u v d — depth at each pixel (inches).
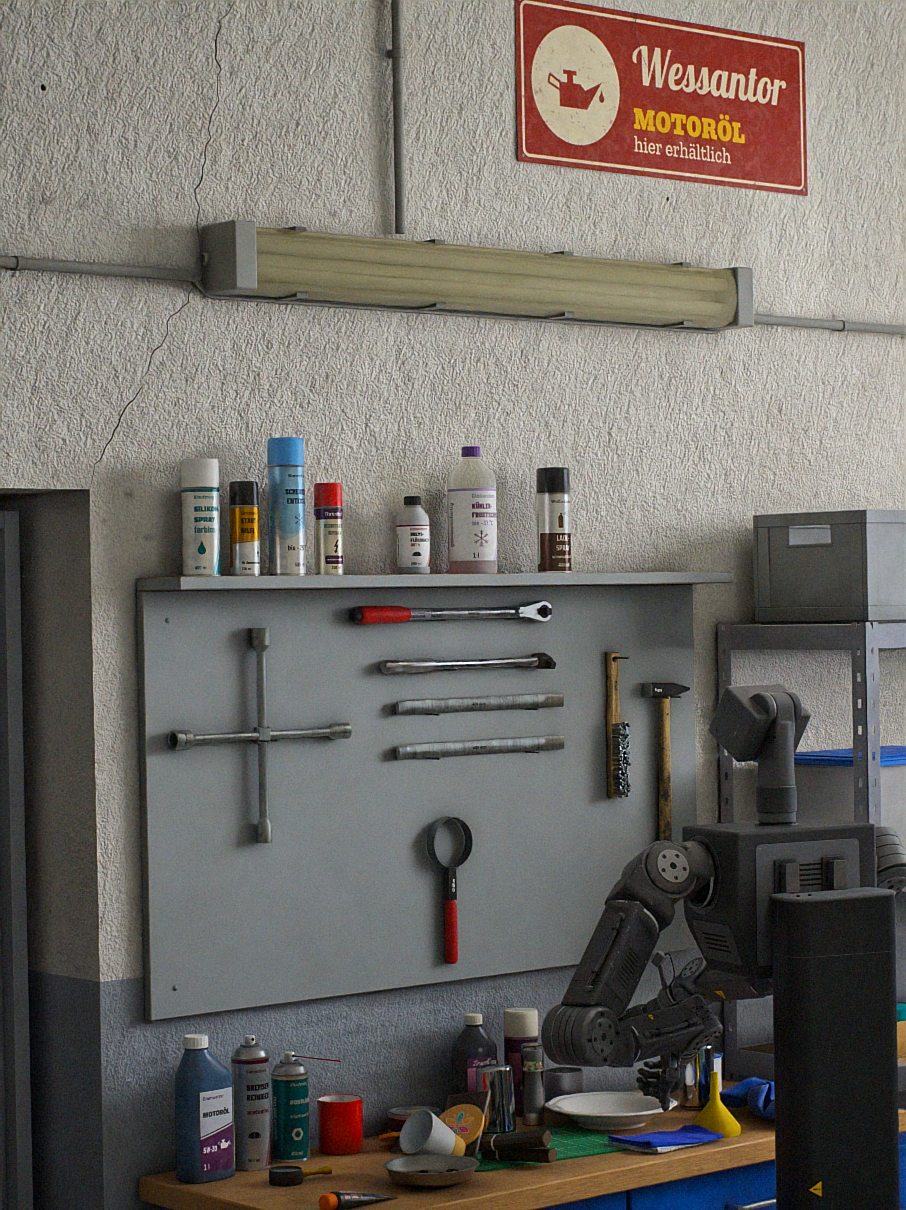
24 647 186.55
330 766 191.37
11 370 176.20
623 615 209.57
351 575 187.30
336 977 191.51
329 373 192.69
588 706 207.14
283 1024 189.54
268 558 189.28
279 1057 189.30
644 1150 186.17
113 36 181.39
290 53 190.90
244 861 186.57
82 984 181.64
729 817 215.92
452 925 197.20
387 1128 195.41
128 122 182.18
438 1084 198.53
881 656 229.78
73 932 182.38
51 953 184.53
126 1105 181.27
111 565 181.09
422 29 198.59
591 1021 163.01
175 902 182.91
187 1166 178.70
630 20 211.75
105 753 180.56
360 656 193.18
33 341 177.28
